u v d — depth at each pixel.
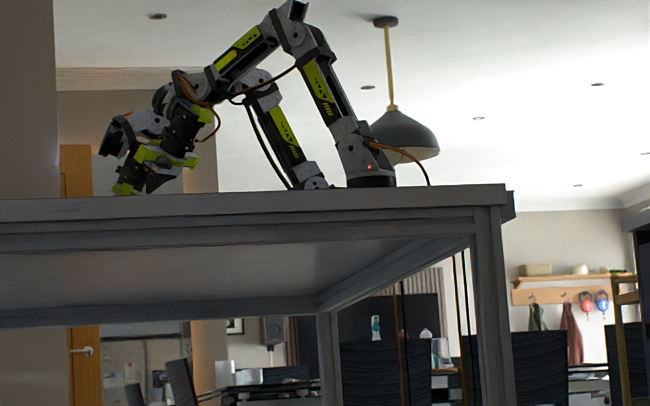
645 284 3.258
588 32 7.717
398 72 8.278
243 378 6.389
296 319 12.515
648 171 12.061
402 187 2.319
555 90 8.975
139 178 3.144
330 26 7.282
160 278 3.008
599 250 13.255
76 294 3.188
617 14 7.418
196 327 7.749
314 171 3.253
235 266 2.898
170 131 3.064
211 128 7.949
